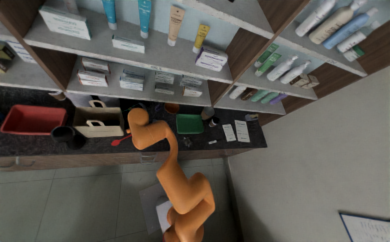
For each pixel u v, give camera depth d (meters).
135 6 0.499
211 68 0.612
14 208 1.113
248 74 0.718
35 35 0.385
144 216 1.401
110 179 1.428
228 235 1.639
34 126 0.712
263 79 0.755
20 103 0.732
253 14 0.441
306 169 1.009
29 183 1.200
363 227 0.730
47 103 0.778
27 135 0.690
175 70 0.538
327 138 0.900
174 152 0.456
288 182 1.131
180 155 1.304
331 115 0.886
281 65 0.697
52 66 0.487
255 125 1.361
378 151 0.702
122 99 0.954
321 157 0.927
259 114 1.394
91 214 1.268
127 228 1.323
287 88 0.817
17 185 1.169
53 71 0.493
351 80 0.774
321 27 0.534
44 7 0.364
